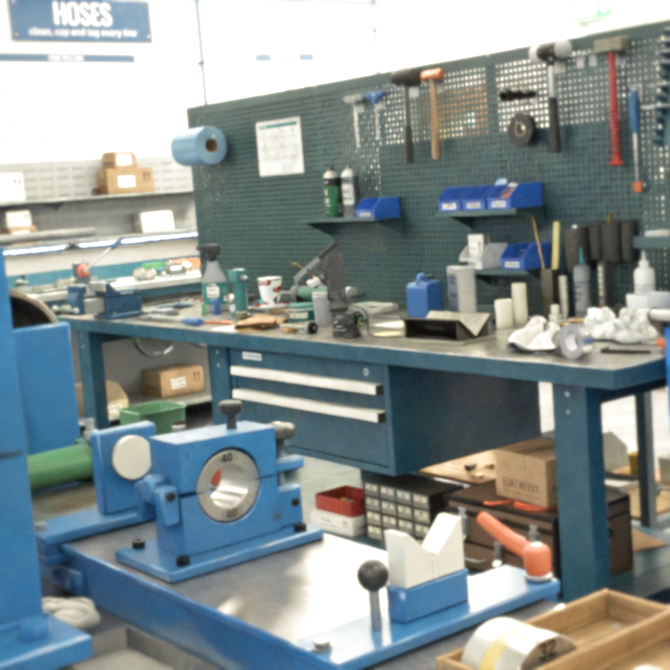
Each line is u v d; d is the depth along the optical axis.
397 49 8.598
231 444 1.297
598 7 7.126
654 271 3.577
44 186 7.017
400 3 8.509
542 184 3.874
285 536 1.321
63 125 7.079
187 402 7.049
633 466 4.366
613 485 4.162
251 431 1.313
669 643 0.959
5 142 6.877
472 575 3.385
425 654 0.998
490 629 0.918
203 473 1.280
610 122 3.587
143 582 1.250
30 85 6.943
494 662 0.891
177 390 7.268
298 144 4.857
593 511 2.982
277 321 4.239
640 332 3.164
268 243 5.125
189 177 7.604
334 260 3.771
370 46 8.458
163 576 1.237
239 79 7.812
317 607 1.127
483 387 3.765
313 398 3.837
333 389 3.747
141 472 1.474
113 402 6.779
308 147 4.815
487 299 4.140
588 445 2.959
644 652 0.945
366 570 1.010
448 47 8.194
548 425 6.510
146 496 1.272
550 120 3.747
